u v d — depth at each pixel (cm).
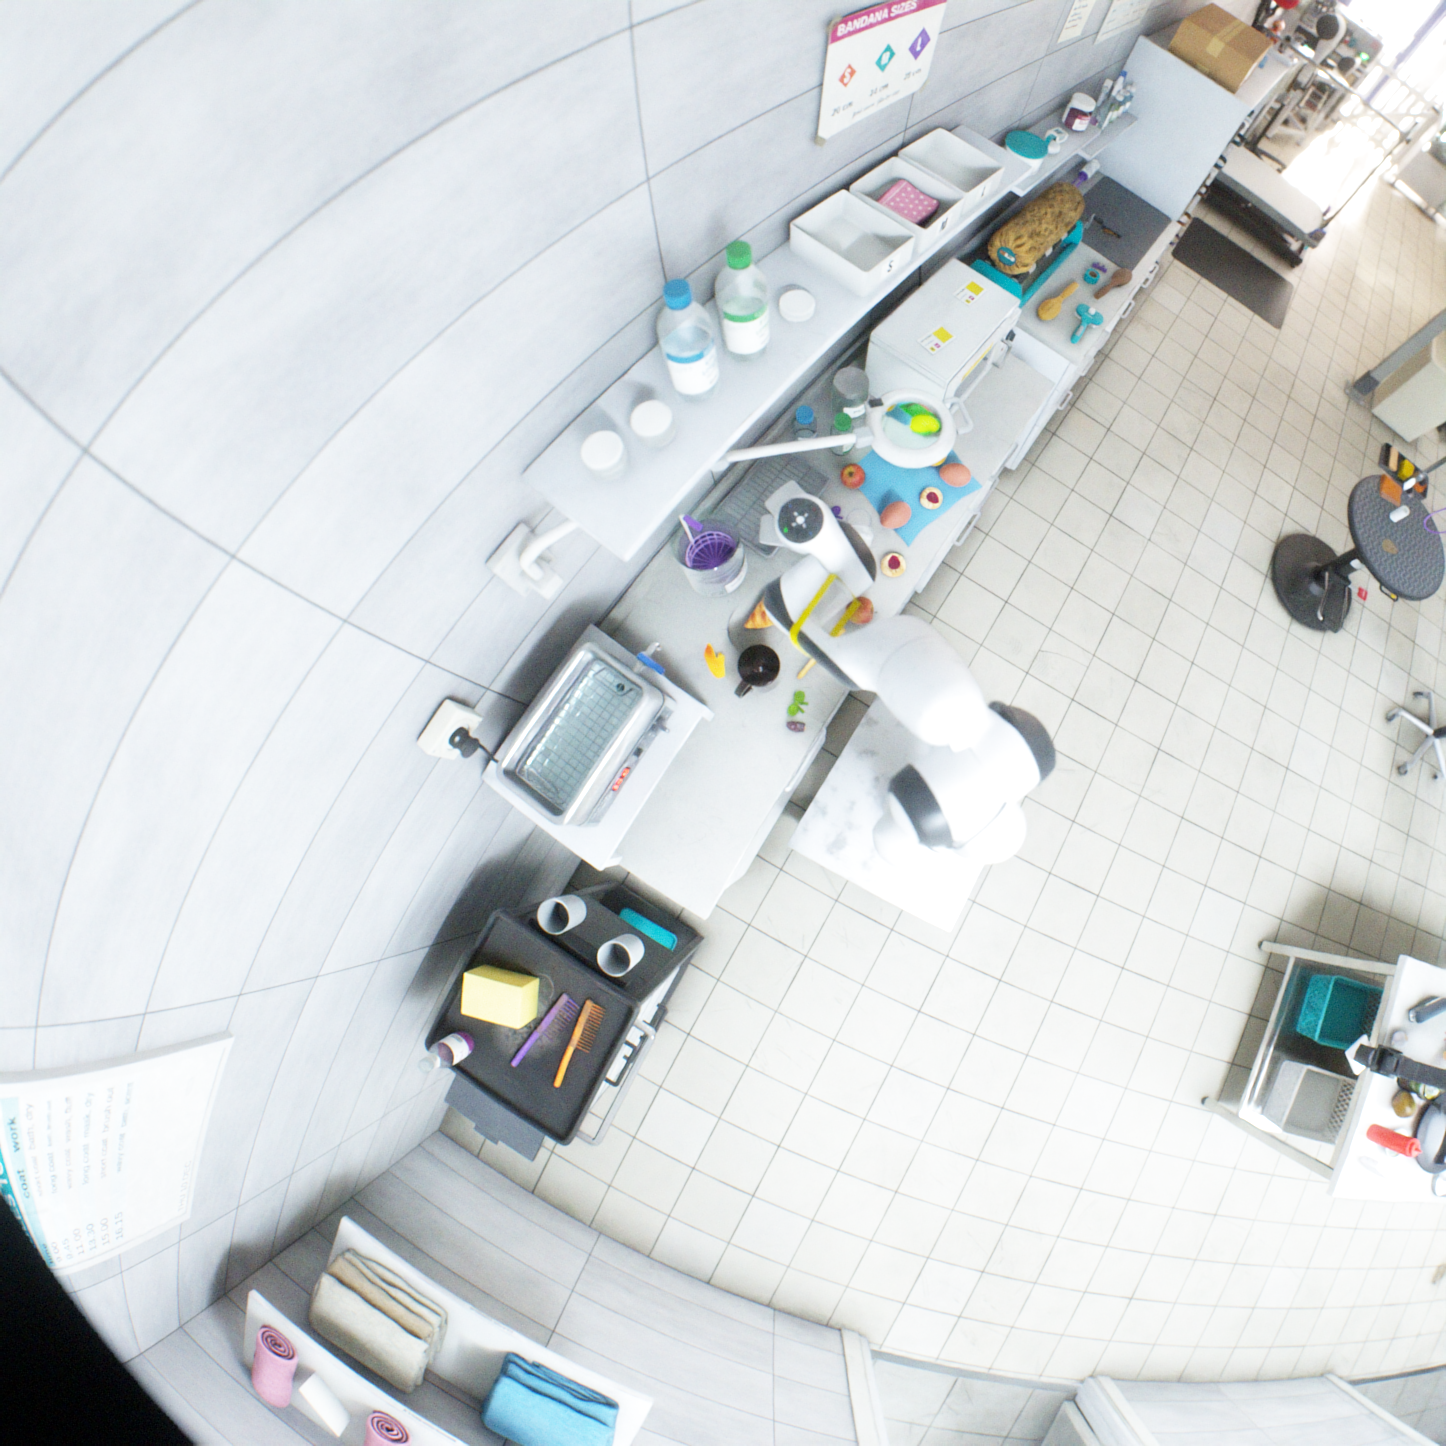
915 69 95.3
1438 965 255.5
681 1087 134.3
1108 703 245.2
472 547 63.0
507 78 35.3
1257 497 322.4
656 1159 120.2
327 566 40.2
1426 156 556.3
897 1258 132.5
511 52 34.0
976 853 74.8
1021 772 73.1
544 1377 35.5
